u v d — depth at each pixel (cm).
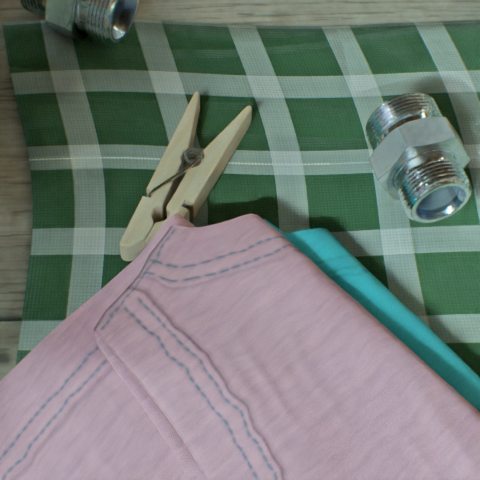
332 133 43.9
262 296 37.5
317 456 34.9
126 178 42.4
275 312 37.3
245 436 35.2
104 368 36.7
